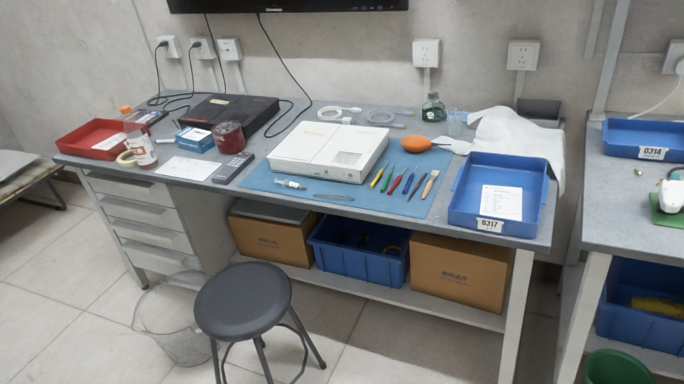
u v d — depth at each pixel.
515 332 1.280
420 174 1.309
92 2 2.060
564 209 1.677
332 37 1.665
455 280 1.572
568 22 1.329
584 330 1.175
